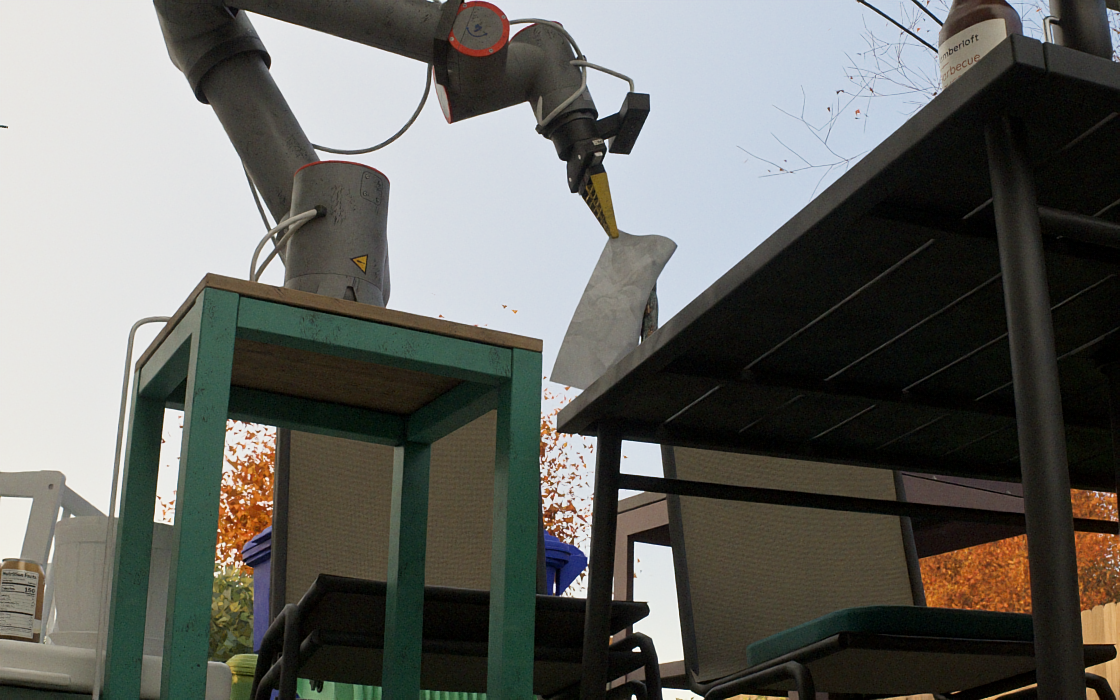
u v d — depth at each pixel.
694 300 1.474
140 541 1.640
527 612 1.513
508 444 1.562
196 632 1.342
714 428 1.883
